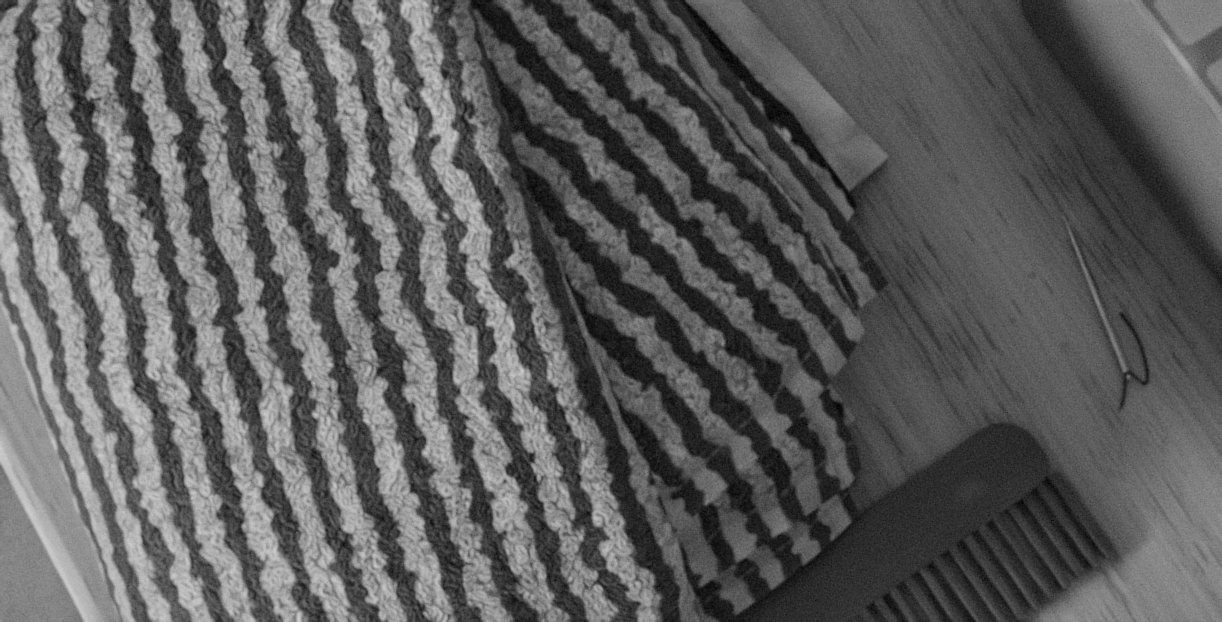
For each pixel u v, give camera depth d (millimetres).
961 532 460
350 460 403
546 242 412
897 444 469
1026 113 488
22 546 1410
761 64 483
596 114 428
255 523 404
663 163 428
